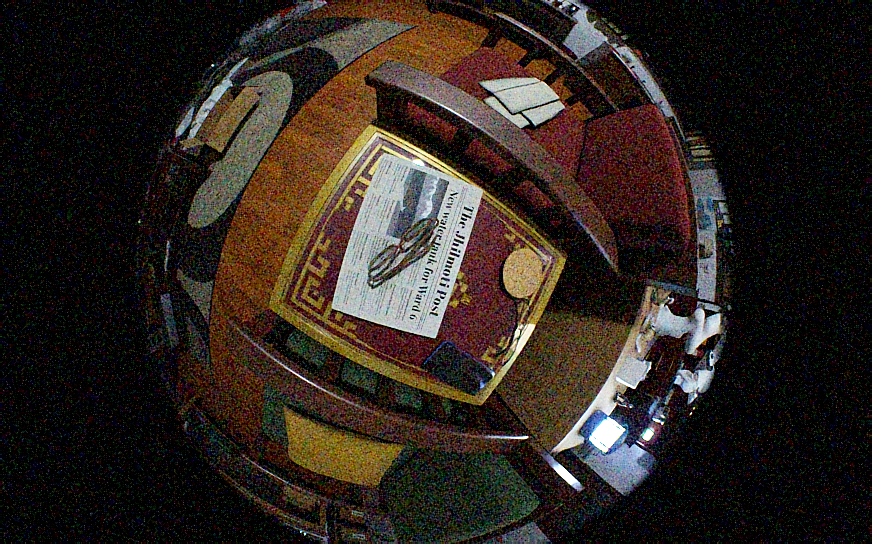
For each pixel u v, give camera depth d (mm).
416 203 341
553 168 300
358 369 473
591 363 414
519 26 271
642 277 297
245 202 679
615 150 371
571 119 520
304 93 669
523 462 295
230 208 648
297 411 404
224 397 644
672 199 176
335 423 430
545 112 469
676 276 195
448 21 763
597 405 343
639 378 272
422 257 349
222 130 443
